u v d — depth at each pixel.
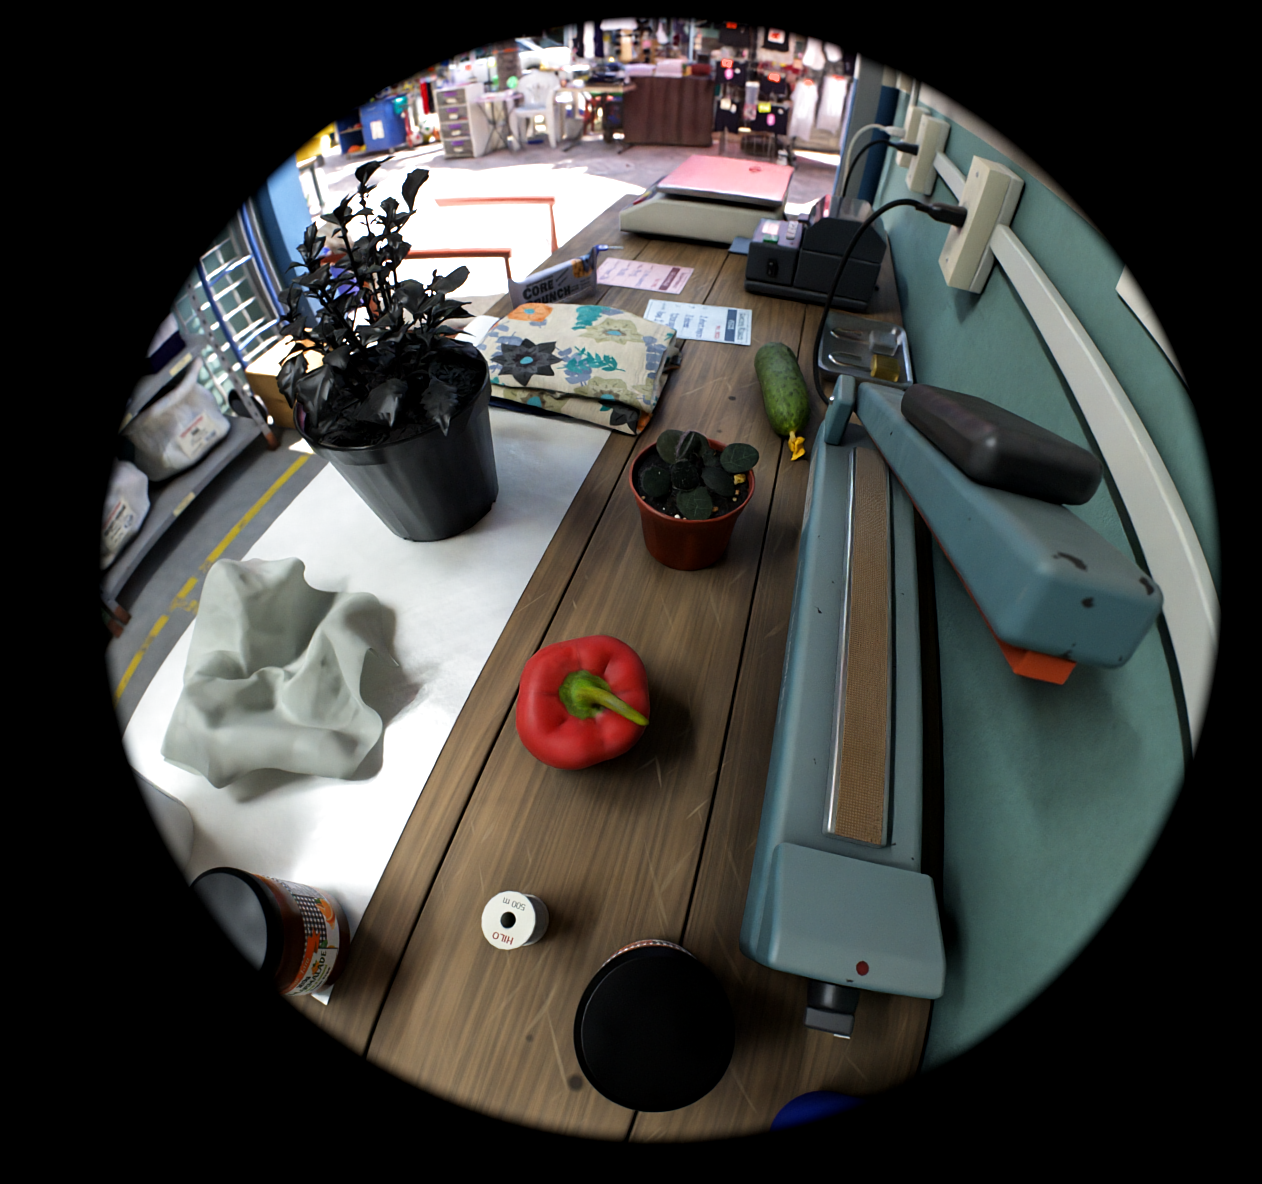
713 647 0.364
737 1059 0.220
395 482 0.343
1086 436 0.242
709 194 0.749
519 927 0.222
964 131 0.501
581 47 4.027
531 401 0.505
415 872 0.269
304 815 0.282
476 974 0.240
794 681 0.296
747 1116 0.201
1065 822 0.195
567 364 0.515
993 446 0.149
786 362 0.509
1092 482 0.145
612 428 0.512
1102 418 0.211
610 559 0.410
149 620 1.332
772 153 4.787
